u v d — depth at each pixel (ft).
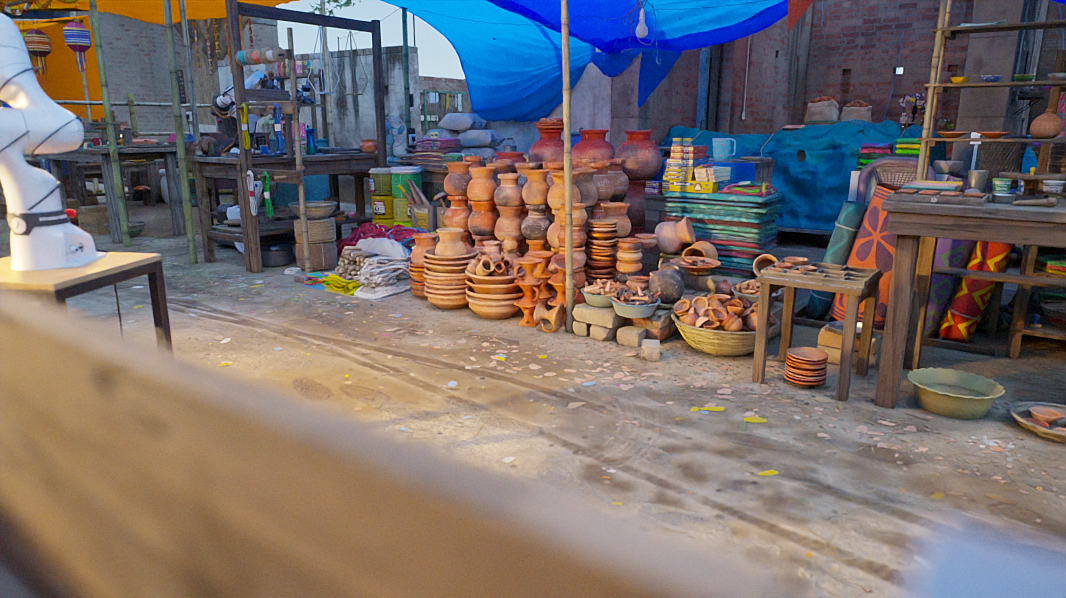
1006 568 0.394
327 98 24.515
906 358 10.108
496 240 14.696
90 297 14.157
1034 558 0.403
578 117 23.330
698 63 25.225
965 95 16.866
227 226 17.712
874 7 33.413
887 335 8.574
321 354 10.703
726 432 8.034
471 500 0.590
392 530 0.658
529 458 7.399
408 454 0.670
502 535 0.571
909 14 32.639
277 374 9.846
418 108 28.349
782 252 19.353
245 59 14.950
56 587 1.307
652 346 10.385
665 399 8.992
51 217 5.704
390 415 8.470
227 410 0.797
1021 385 9.515
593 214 13.968
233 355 10.644
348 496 0.689
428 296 13.209
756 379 9.559
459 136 20.506
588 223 12.631
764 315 9.316
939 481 6.944
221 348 10.973
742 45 28.308
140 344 1.000
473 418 8.389
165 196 30.121
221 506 0.852
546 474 7.057
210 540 0.888
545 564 0.549
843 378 8.873
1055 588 0.377
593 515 0.567
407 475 0.633
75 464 1.120
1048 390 9.338
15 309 1.185
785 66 32.959
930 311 11.329
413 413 8.531
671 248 12.968
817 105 31.212
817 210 19.611
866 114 30.213
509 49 22.991
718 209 12.965
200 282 15.500
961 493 6.732
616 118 22.466
